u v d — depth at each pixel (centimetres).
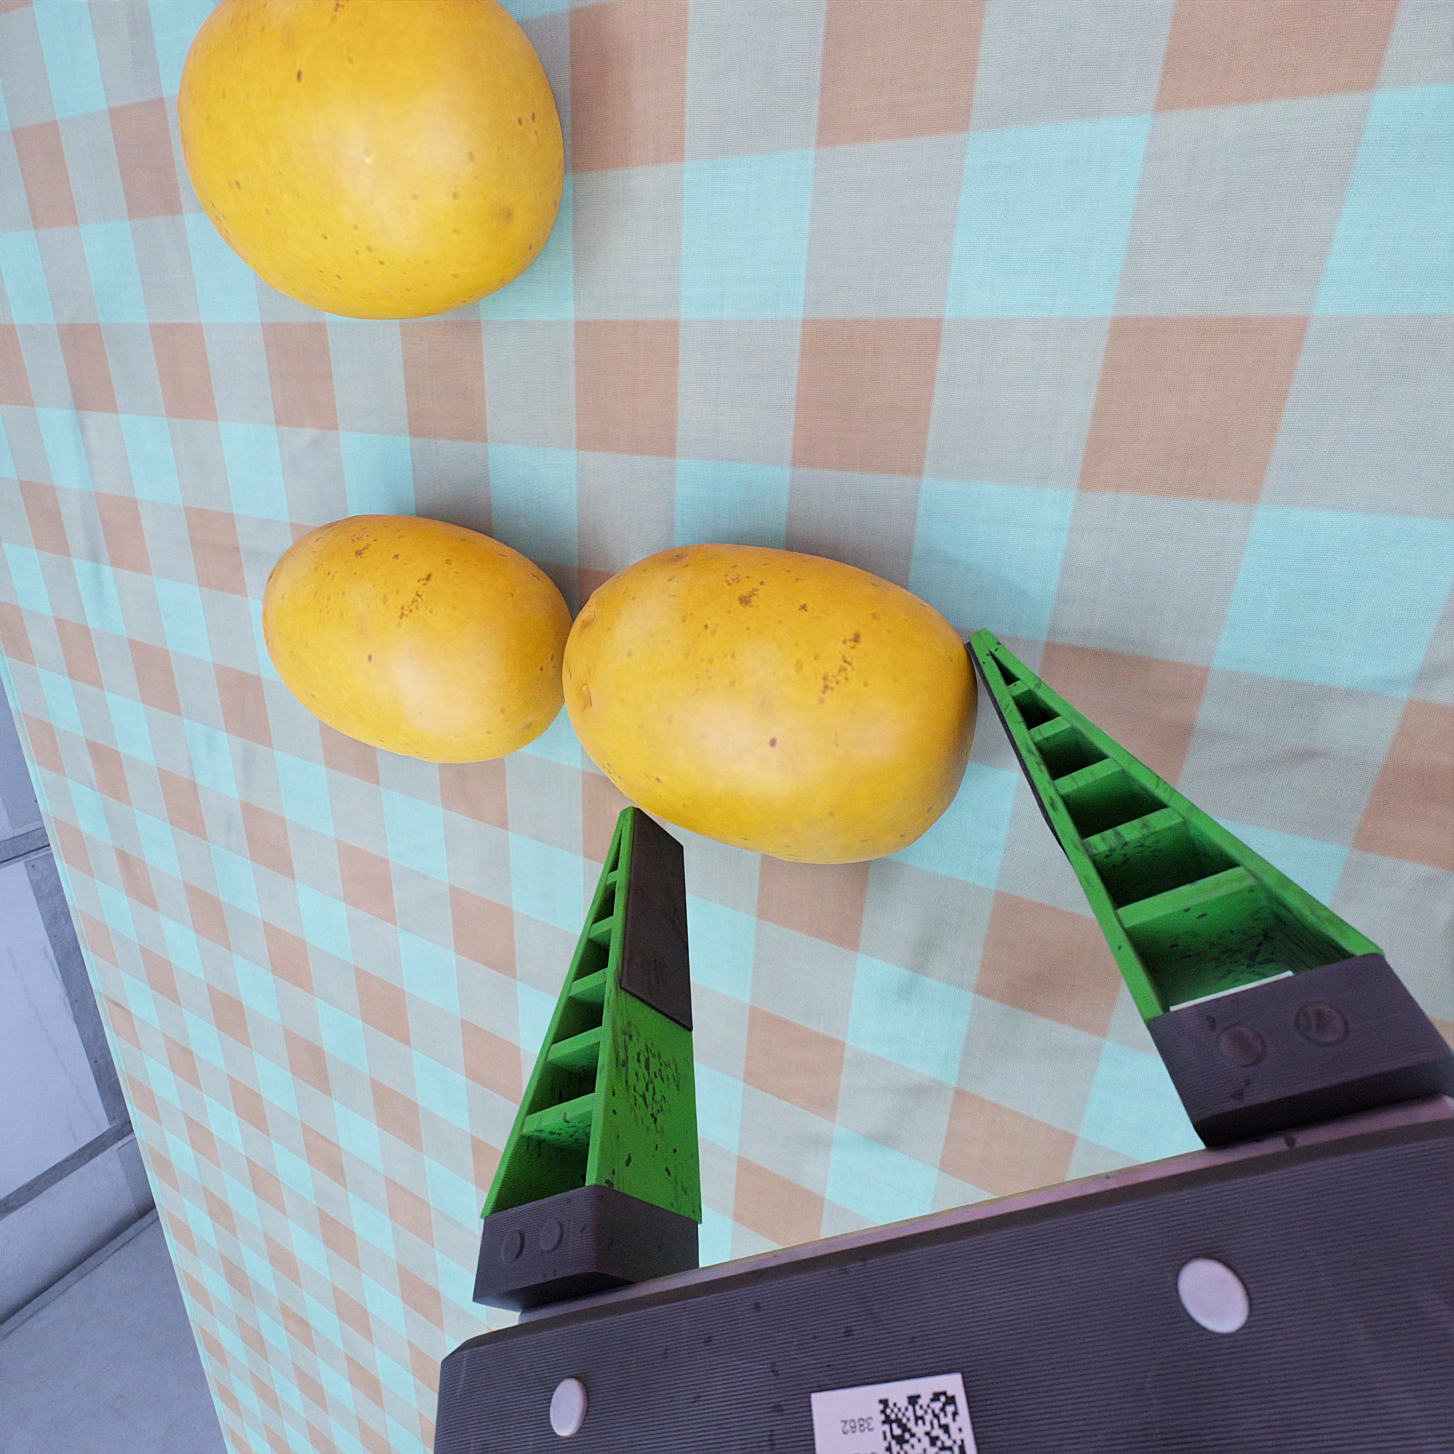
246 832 37.4
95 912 48.9
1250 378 14.9
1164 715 17.4
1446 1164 7.2
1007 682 16.2
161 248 28.1
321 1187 45.3
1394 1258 7.0
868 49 16.3
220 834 38.6
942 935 21.6
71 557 37.4
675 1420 9.5
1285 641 15.9
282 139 16.3
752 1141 27.5
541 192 17.9
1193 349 15.2
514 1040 32.3
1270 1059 8.9
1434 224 13.2
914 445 18.1
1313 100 13.4
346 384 25.9
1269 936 11.1
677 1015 16.9
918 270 17.0
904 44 15.9
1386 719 15.5
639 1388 9.9
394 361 24.6
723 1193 29.0
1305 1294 7.2
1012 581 18.0
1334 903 16.9
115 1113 244.1
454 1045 34.5
